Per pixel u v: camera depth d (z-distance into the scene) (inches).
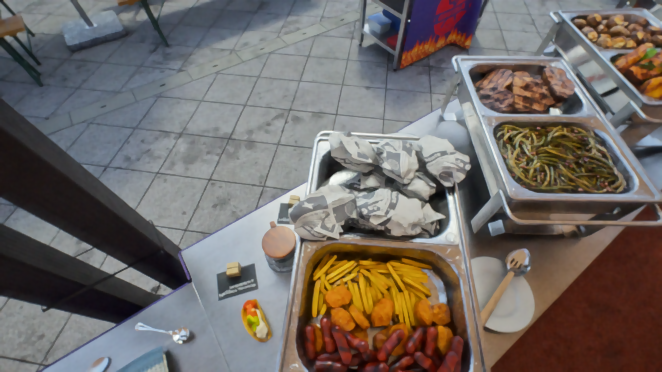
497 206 27.93
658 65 35.61
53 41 120.01
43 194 19.52
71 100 99.14
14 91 101.97
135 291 37.32
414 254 23.63
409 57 104.55
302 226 22.65
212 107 96.82
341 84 103.47
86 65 110.43
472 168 38.58
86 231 23.57
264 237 28.01
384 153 25.67
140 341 27.28
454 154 25.47
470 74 37.11
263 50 115.60
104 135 89.82
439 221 26.47
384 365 18.99
